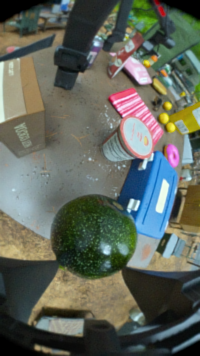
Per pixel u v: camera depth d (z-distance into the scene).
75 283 1.074
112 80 0.319
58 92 0.224
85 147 0.254
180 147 0.528
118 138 0.188
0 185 0.160
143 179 0.240
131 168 0.305
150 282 0.051
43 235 0.195
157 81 0.451
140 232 0.204
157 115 0.434
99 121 0.277
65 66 0.151
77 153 0.244
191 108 0.368
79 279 1.109
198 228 1.313
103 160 0.275
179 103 0.597
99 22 0.051
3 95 0.069
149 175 0.230
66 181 0.229
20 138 0.121
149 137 0.210
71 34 0.072
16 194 0.176
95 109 0.274
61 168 0.225
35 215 0.192
